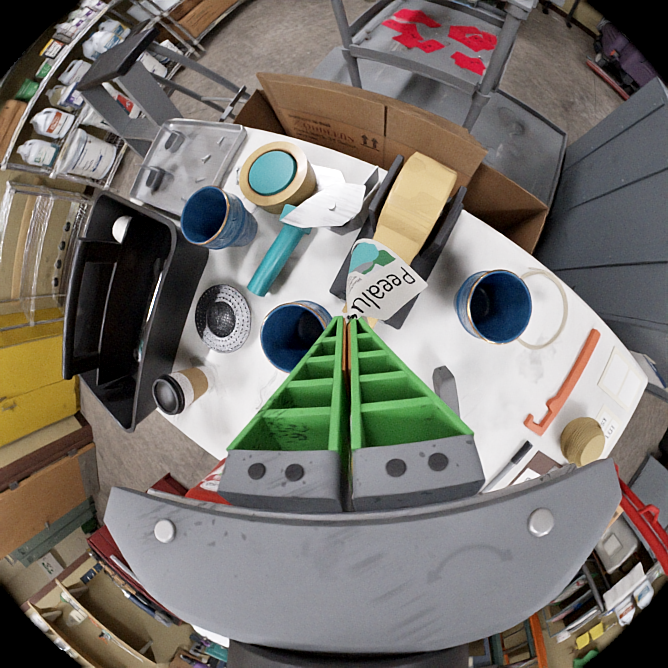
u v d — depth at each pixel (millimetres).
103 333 373
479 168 553
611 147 366
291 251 362
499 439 363
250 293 406
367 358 88
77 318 404
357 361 86
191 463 1454
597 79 494
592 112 633
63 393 1455
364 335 99
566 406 330
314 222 317
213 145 379
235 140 352
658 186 187
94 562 749
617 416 303
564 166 711
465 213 330
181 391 342
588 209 521
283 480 53
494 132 715
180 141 383
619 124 285
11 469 706
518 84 749
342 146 742
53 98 445
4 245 729
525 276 319
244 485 53
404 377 77
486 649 573
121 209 391
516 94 772
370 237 339
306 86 490
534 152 690
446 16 349
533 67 675
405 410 68
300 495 50
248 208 387
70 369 308
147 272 423
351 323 107
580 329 310
